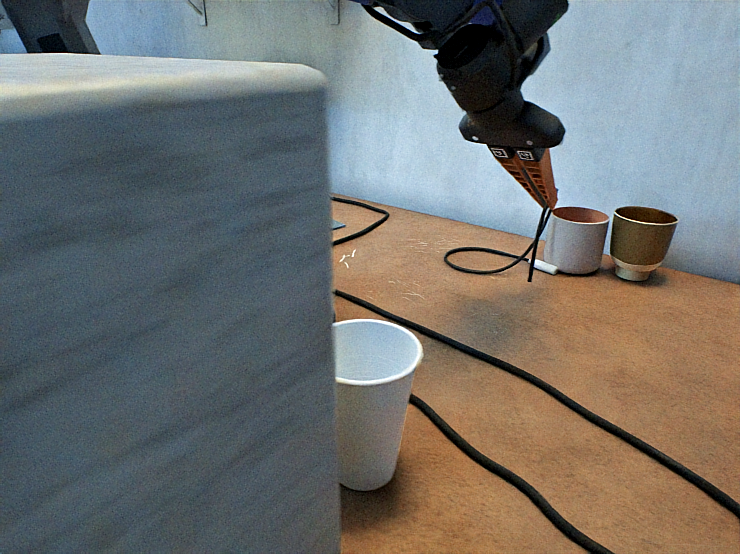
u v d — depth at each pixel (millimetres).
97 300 122
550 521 361
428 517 363
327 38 1011
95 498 136
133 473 144
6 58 192
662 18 675
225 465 173
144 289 131
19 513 120
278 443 193
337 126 1070
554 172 828
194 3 1208
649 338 581
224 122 137
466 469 404
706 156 697
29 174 104
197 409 156
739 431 444
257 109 144
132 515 147
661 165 733
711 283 712
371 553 338
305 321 187
